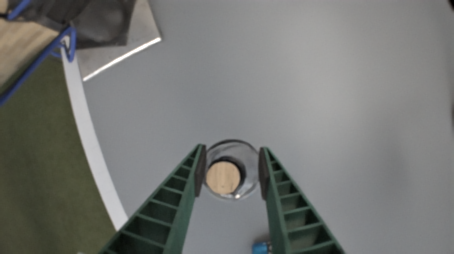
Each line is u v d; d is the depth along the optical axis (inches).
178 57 11.89
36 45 48.72
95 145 12.91
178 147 12.10
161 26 11.94
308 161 11.25
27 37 43.05
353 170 10.92
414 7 9.57
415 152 10.24
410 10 9.67
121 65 12.34
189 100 11.91
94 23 9.47
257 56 11.35
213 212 12.01
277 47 11.19
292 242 2.91
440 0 8.91
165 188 3.76
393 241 10.58
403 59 10.09
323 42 10.83
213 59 11.65
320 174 11.18
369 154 10.74
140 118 12.31
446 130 9.71
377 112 10.57
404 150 10.37
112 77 12.45
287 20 11.03
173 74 11.96
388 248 10.64
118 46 11.70
